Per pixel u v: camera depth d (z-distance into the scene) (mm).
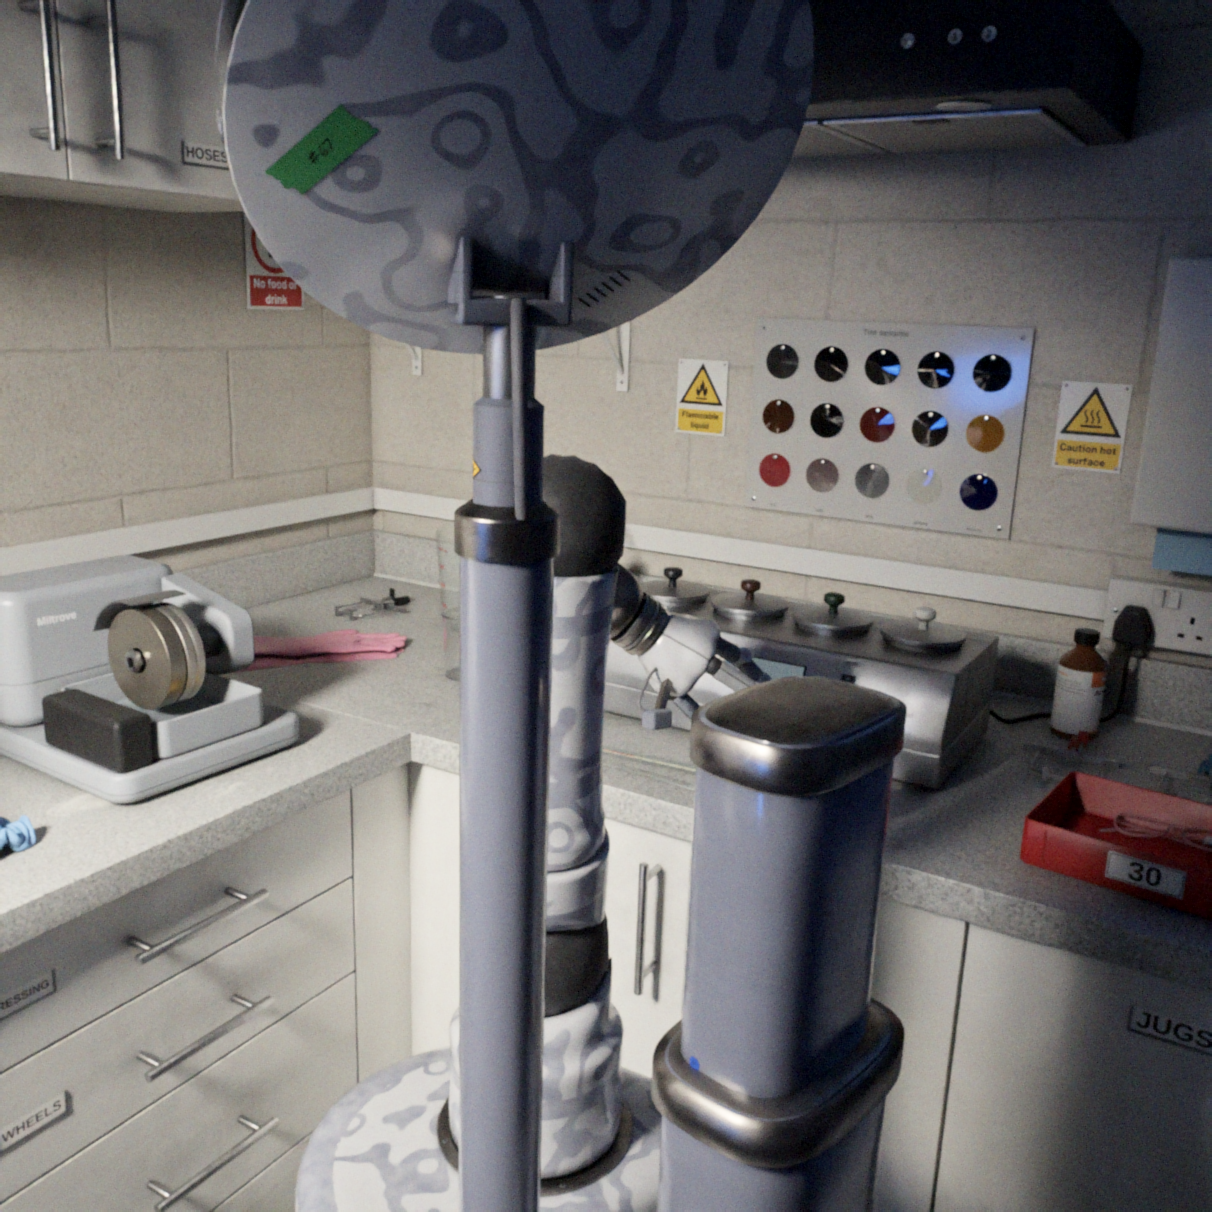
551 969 859
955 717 1375
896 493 1761
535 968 685
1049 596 1657
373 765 1448
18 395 1658
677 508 1971
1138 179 1517
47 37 1240
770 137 583
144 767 1263
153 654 1333
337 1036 1519
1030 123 1340
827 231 1744
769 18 528
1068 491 1639
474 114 520
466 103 514
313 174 532
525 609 622
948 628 1485
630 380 1969
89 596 1402
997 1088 1207
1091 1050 1147
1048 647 1678
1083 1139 1169
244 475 2035
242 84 495
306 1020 1462
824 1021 710
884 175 1684
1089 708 1532
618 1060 914
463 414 2167
